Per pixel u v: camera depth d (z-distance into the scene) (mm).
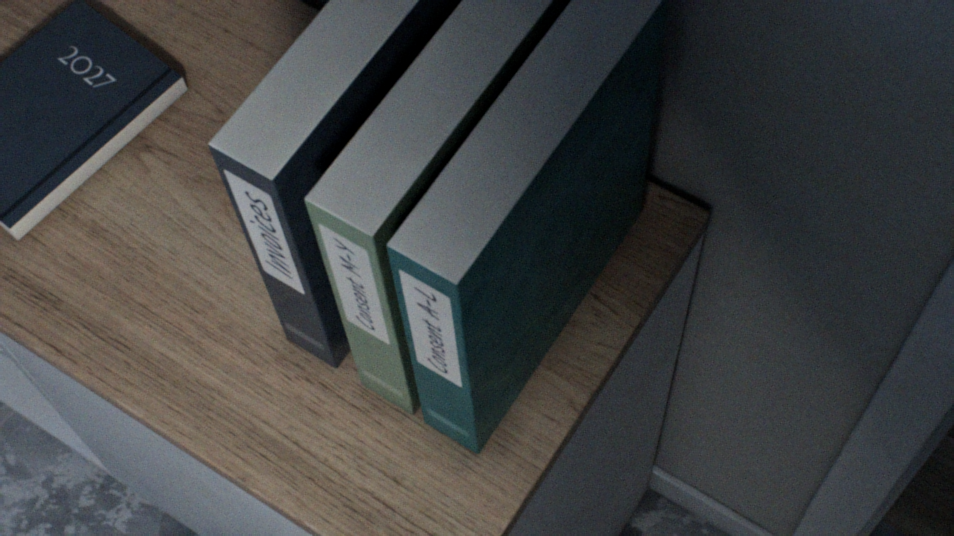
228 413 1149
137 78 1285
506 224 870
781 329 1349
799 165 1107
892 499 1623
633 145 1066
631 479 1699
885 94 975
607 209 1095
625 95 971
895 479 1439
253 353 1173
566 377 1150
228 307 1195
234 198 955
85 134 1259
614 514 1724
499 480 1111
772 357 1409
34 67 1296
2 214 1223
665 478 1863
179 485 1526
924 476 1919
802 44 984
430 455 1124
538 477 1112
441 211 866
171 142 1277
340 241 899
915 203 1057
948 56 907
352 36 932
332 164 886
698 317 1434
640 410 1462
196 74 1311
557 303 1103
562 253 1036
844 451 1456
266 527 1393
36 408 1901
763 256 1256
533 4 938
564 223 997
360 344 1062
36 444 2003
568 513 1369
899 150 1017
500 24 931
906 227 1090
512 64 930
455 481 1113
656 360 1384
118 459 1663
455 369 975
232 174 917
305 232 968
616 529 1829
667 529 1901
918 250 1106
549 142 886
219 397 1156
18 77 1292
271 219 945
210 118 1287
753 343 1409
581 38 923
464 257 850
